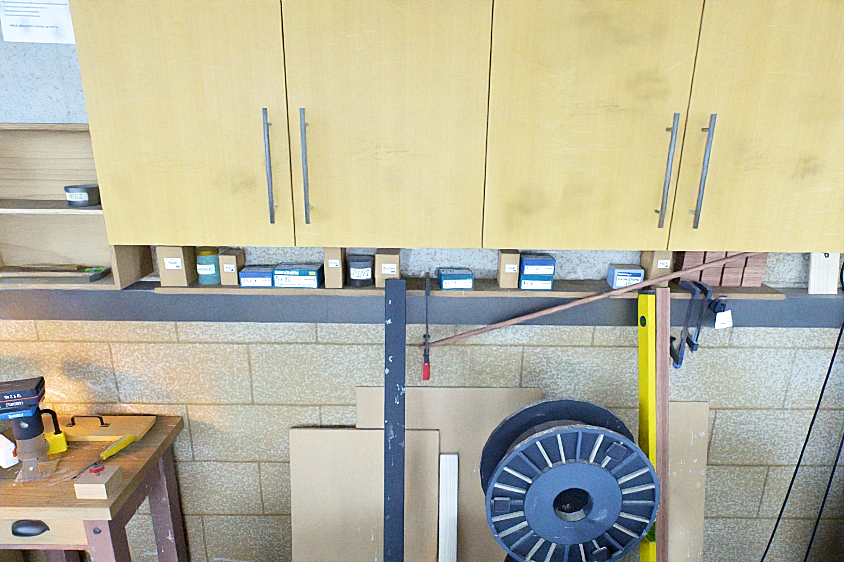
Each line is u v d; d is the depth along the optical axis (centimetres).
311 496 180.0
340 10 115.5
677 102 121.4
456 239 130.5
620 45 117.8
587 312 159.7
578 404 140.7
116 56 117.9
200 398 178.6
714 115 118.3
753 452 186.1
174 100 120.7
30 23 144.5
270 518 193.1
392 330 151.9
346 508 180.7
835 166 125.9
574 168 125.7
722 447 185.4
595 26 116.7
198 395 178.3
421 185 126.6
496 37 117.2
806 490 190.9
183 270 153.6
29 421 144.4
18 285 146.8
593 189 127.1
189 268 156.9
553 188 127.0
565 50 118.1
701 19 116.9
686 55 118.5
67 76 148.8
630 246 131.3
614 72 119.5
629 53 118.3
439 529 181.0
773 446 185.4
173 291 153.9
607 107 121.7
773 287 168.0
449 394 177.0
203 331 171.5
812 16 116.4
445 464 178.9
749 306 159.5
